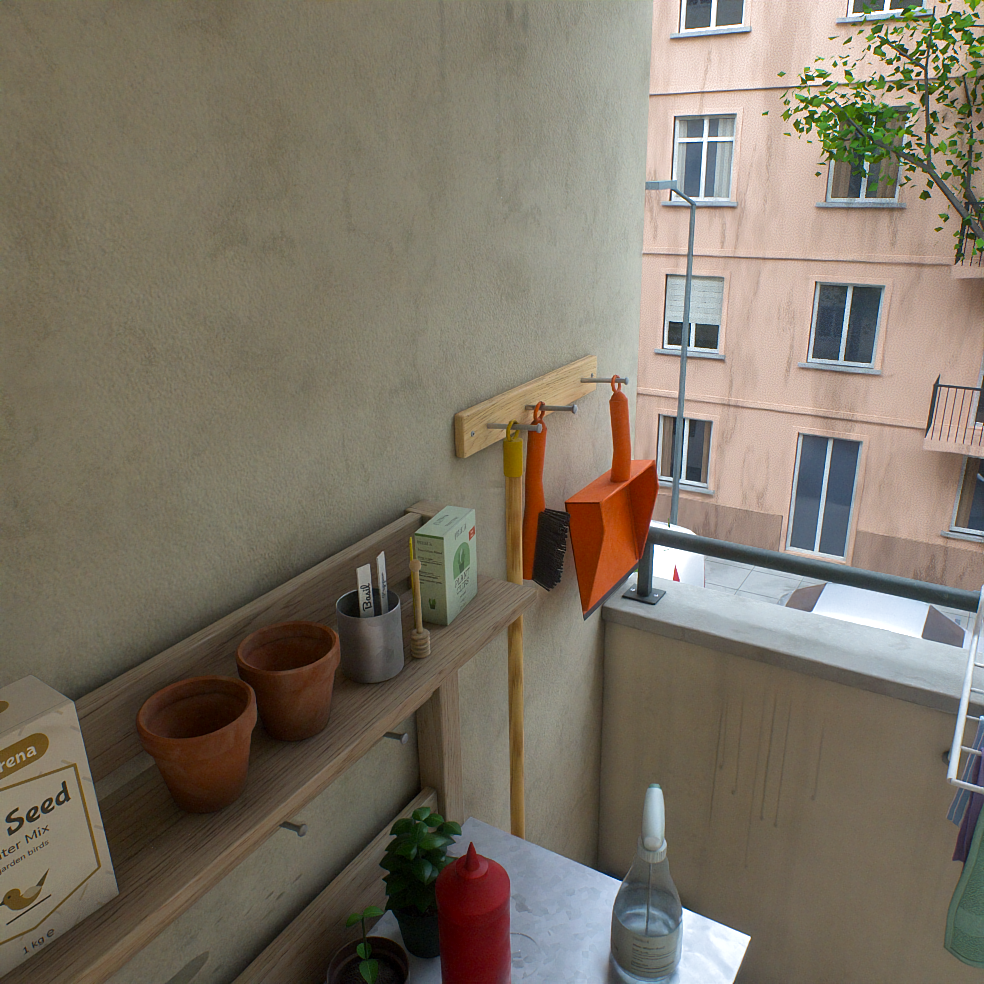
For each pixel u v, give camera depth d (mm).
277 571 892
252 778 731
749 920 1787
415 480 1077
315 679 746
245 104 753
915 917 1582
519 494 1181
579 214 1331
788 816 1655
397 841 1004
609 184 1403
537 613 1455
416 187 977
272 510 870
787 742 1604
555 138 1226
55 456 659
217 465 798
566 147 1258
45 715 543
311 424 897
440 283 1049
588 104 1293
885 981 1661
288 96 793
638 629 1697
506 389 1232
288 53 784
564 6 1184
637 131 1459
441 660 897
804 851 1662
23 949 563
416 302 1014
